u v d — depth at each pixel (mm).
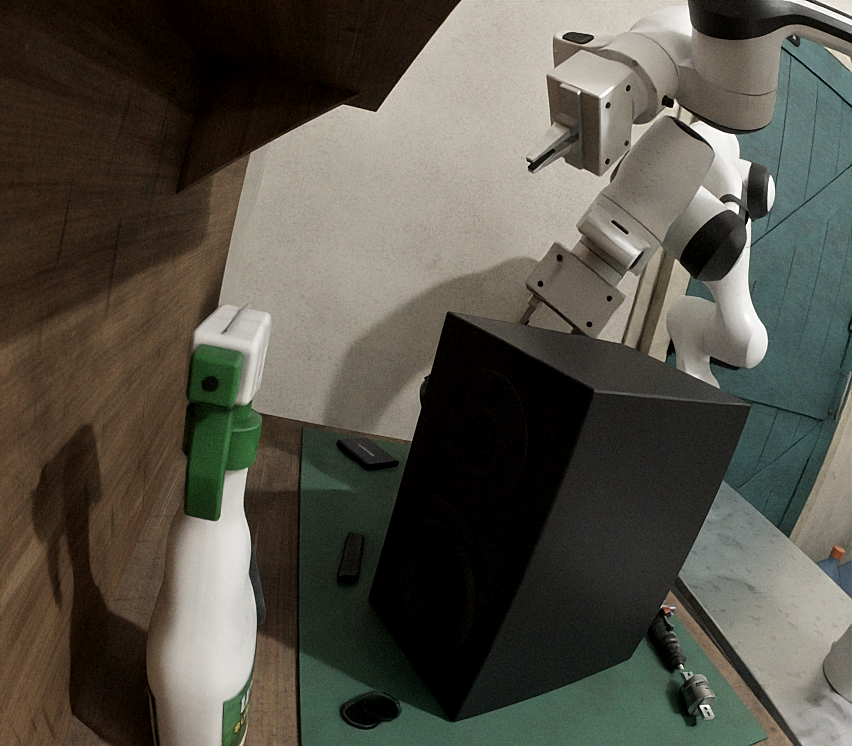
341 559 546
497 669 355
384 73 320
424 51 1124
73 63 167
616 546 365
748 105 425
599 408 303
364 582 518
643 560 394
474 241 1263
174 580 232
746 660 529
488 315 1316
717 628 602
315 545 557
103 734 260
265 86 388
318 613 456
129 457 414
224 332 193
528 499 331
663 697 412
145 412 452
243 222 1030
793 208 1310
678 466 369
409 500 448
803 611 649
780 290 1373
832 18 321
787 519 1638
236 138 397
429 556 430
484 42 1134
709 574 742
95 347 291
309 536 570
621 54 444
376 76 332
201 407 195
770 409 1483
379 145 1173
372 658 416
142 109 267
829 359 1483
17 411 194
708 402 361
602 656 429
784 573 772
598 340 502
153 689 227
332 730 330
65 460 263
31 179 167
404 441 901
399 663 418
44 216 187
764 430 1501
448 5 183
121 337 342
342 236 1217
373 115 1152
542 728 366
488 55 1145
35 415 215
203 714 223
